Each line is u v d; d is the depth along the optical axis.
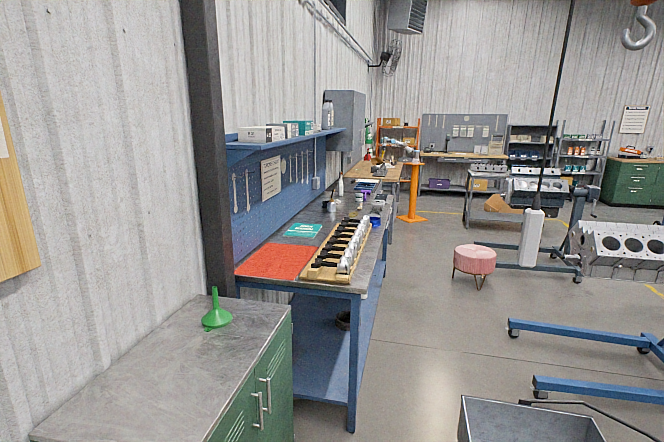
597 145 7.592
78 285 1.119
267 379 1.311
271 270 1.988
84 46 1.083
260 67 2.253
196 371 1.215
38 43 0.937
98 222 1.167
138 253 1.357
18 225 0.903
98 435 0.977
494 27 7.387
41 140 0.979
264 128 1.808
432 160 8.358
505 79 7.607
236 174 1.947
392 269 4.273
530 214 1.417
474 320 3.241
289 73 2.779
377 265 3.867
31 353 0.996
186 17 1.468
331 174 4.395
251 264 2.063
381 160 6.068
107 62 1.164
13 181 0.885
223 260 1.746
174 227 1.541
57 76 1.009
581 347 2.890
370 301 3.128
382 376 2.540
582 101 7.436
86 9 1.075
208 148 1.603
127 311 1.325
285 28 2.576
